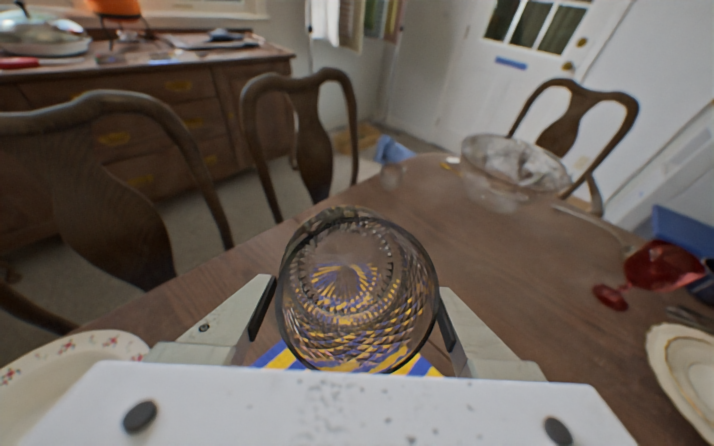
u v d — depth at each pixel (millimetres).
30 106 913
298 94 737
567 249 677
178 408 57
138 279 621
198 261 1367
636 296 587
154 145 1252
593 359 467
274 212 816
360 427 57
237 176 1947
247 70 1374
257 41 1484
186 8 1438
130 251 582
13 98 877
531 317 515
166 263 652
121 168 1206
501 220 734
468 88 2260
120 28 1205
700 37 1350
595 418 64
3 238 1046
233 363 87
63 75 916
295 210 1747
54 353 347
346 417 59
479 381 70
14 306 475
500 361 93
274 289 127
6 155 935
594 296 573
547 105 1926
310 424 57
